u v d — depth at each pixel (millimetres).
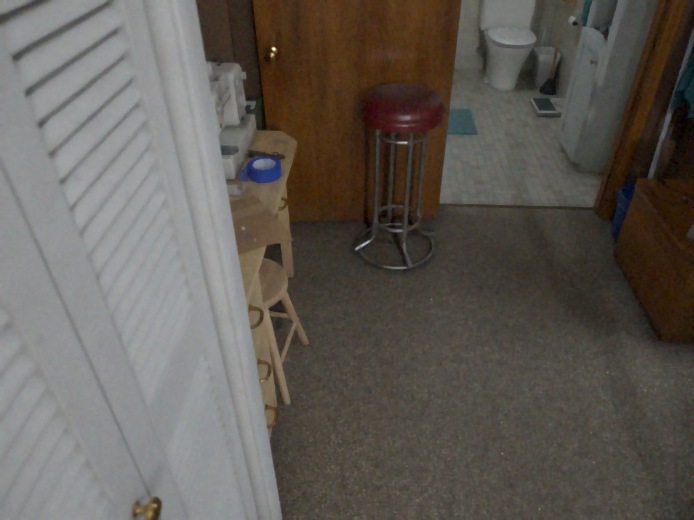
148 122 716
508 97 4438
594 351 2216
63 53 521
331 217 2969
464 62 4979
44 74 491
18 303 459
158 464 773
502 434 1909
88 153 589
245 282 1436
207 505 1028
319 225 2967
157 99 731
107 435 621
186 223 856
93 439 590
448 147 3717
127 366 666
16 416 472
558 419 1956
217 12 2455
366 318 2382
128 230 686
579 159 3360
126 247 669
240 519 1305
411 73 2502
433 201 2934
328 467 1813
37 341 487
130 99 664
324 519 1674
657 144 2600
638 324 2338
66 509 557
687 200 2275
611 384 2080
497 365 2161
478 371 2137
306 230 2929
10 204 446
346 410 1995
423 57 2459
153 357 763
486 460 1829
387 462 1826
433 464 1819
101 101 593
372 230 2924
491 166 3495
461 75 4868
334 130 2657
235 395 1163
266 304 1805
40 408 510
